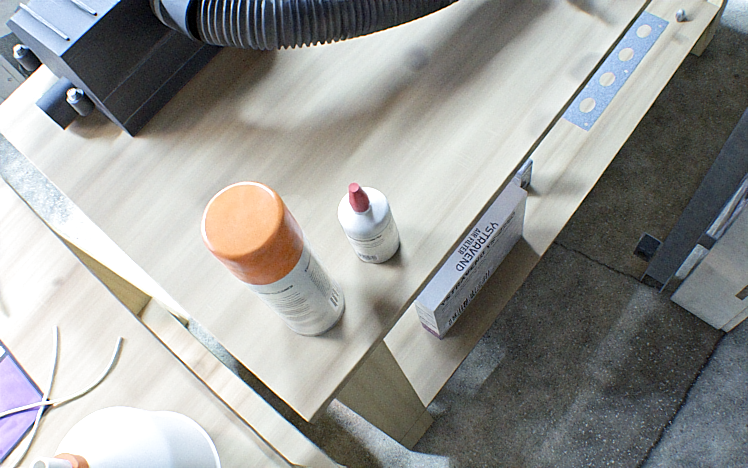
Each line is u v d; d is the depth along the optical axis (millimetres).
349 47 748
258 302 625
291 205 667
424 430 1348
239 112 733
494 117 673
